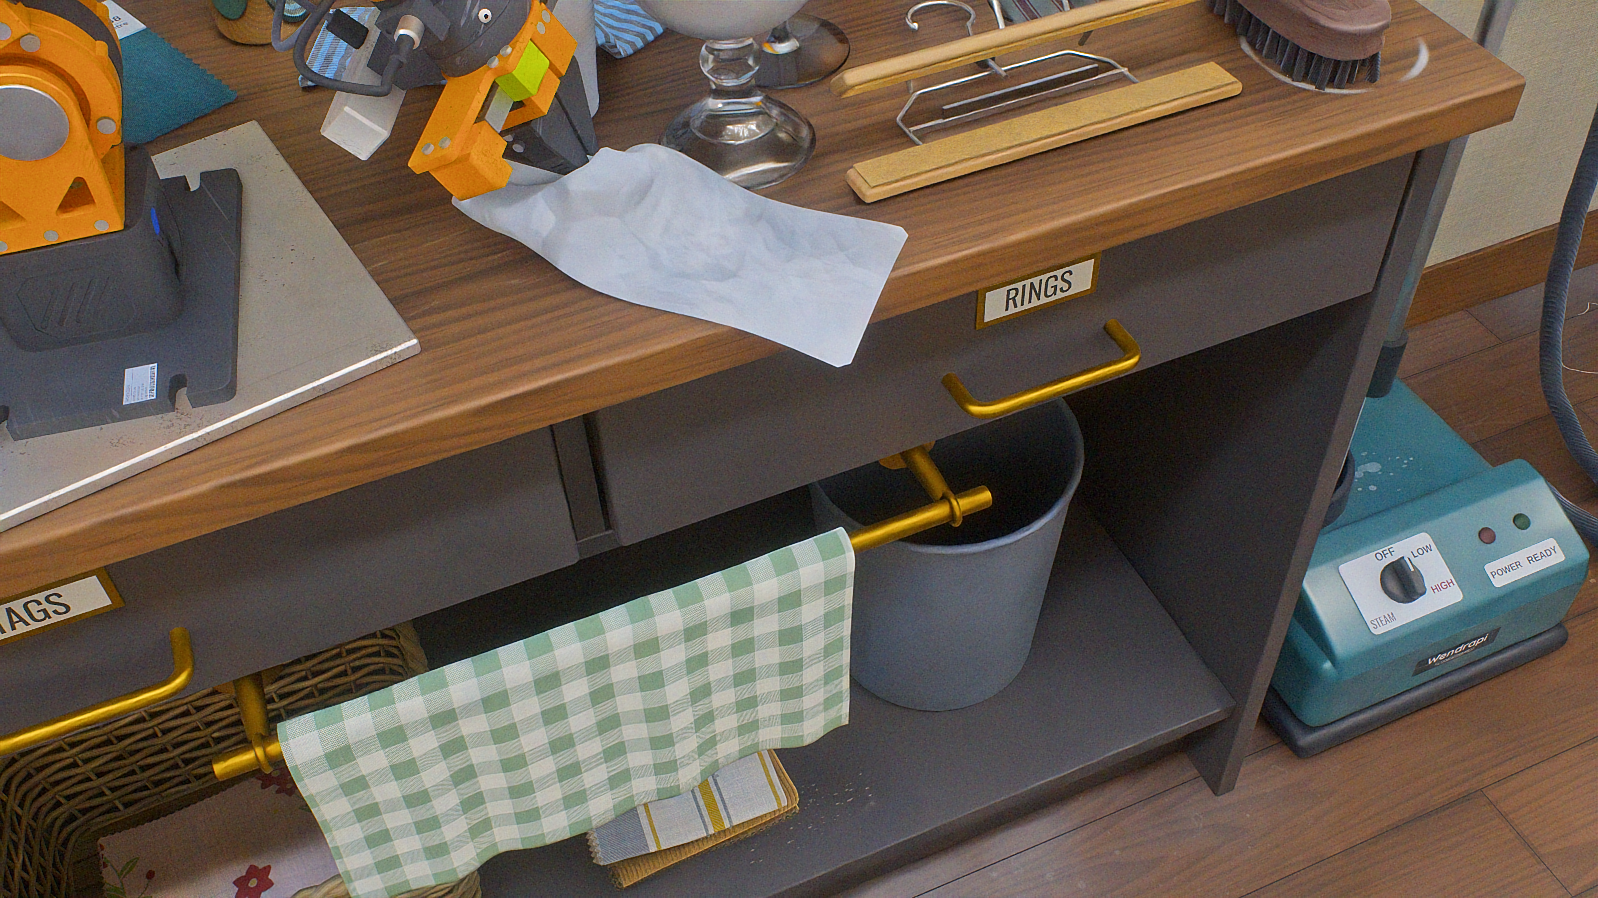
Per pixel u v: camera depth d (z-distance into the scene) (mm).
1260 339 1148
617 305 755
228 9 915
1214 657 1381
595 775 916
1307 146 829
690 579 1489
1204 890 1404
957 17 932
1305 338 1093
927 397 886
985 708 1372
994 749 1342
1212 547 1320
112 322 716
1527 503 1465
